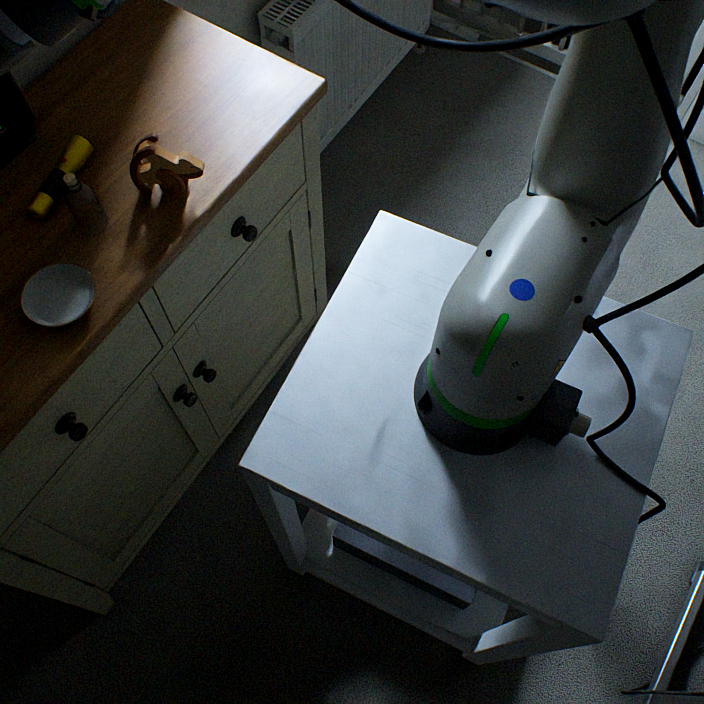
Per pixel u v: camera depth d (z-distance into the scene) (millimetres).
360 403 859
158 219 985
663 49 544
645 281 1867
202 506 1610
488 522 795
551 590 762
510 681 1446
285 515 1032
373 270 944
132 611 1511
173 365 1180
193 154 1036
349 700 1433
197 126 1060
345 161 2054
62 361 889
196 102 1082
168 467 1412
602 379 872
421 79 2197
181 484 1503
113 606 1515
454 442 818
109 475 1201
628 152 623
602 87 582
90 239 971
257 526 1589
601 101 591
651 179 668
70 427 969
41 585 1171
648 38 396
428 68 2218
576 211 674
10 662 1468
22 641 1485
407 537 788
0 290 935
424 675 1452
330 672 1456
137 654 1473
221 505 1610
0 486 923
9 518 981
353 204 1985
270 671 1457
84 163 1021
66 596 1281
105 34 1149
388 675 1453
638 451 830
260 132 1054
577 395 789
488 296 638
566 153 649
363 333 902
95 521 1246
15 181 1016
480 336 630
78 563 1255
